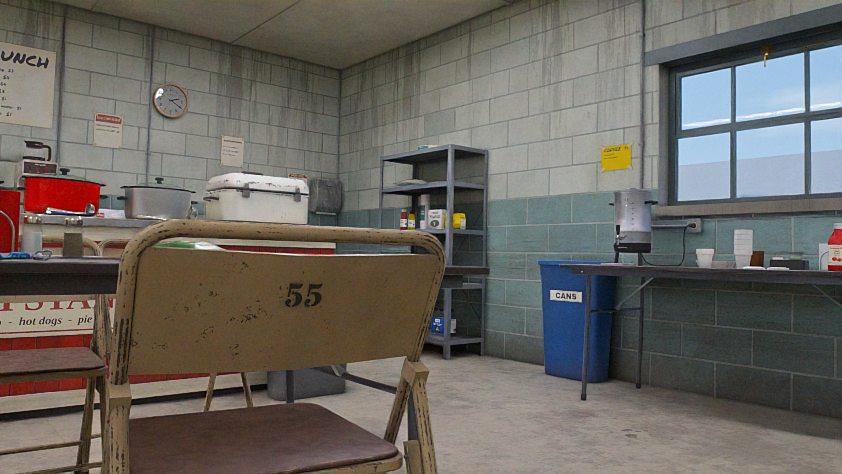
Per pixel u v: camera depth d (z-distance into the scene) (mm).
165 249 732
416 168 5684
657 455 2461
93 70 5194
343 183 6628
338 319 883
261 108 6164
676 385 3722
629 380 3963
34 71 4910
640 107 3957
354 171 6480
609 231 4123
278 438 1009
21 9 4860
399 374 4059
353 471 909
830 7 3159
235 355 828
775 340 3308
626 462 2369
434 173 5504
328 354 900
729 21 3564
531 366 4476
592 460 2387
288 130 6349
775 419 3062
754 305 3399
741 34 3504
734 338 3474
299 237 810
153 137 5501
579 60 4361
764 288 3362
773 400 3302
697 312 3643
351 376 1676
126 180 5353
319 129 6581
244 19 5340
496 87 4969
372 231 866
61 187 2962
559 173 4458
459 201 5244
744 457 2450
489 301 4931
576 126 4360
